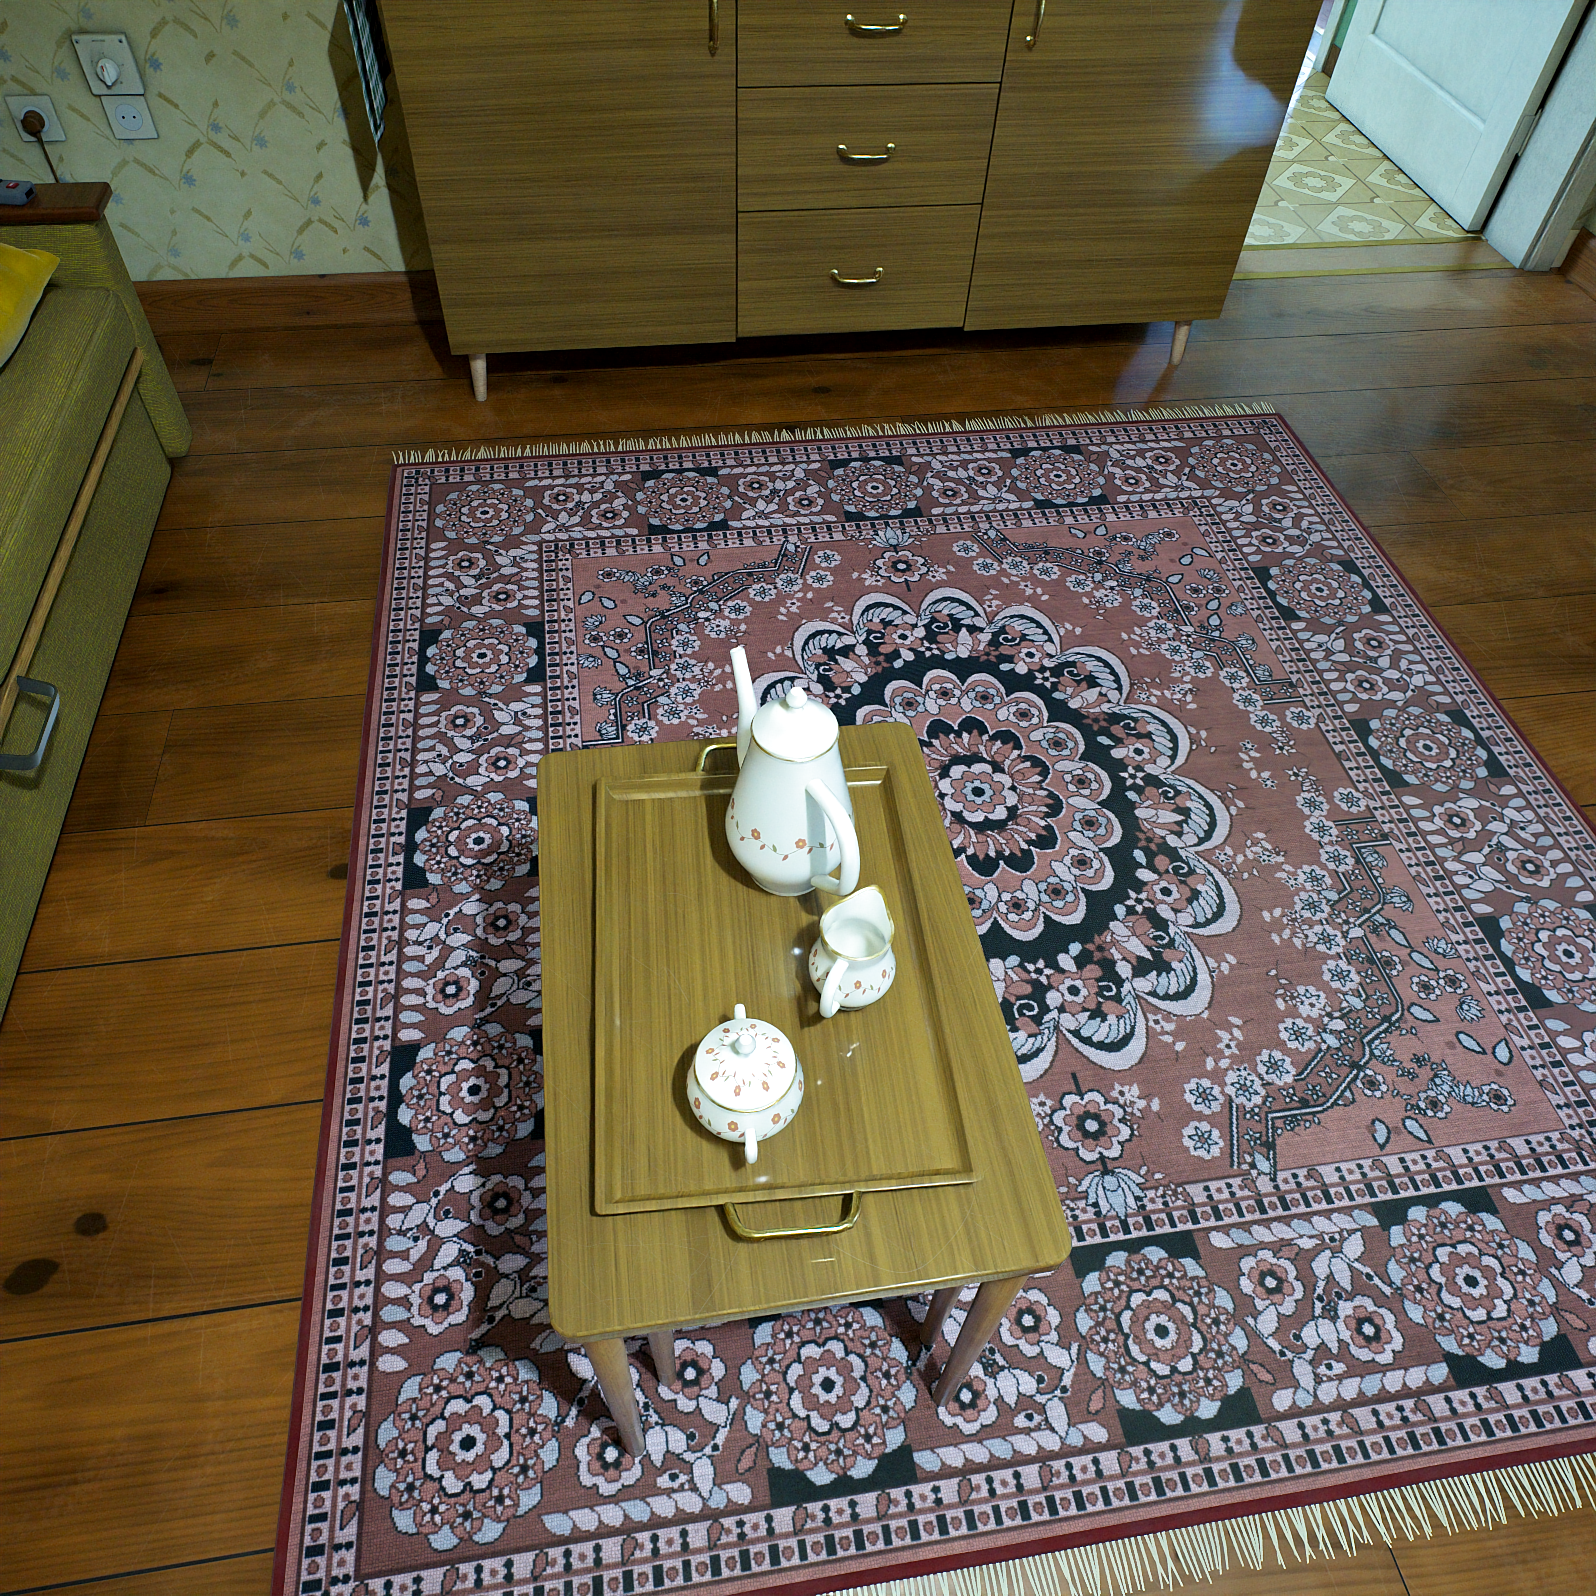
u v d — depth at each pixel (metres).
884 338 2.812
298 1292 1.358
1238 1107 1.543
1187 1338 1.353
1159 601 2.205
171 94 2.382
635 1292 0.864
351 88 2.423
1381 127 3.634
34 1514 1.209
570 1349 1.323
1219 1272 1.403
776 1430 1.277
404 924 1.682
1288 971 1.682
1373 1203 1.465
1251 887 1.778
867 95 2.171
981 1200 0.918
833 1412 1.291
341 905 1.707
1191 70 2.226
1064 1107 1.534
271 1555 1.193
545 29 2.012
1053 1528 1.227
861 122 2.205
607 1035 0.979
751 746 0.977
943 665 2.071
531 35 2.016
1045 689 2.041
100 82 2.330
